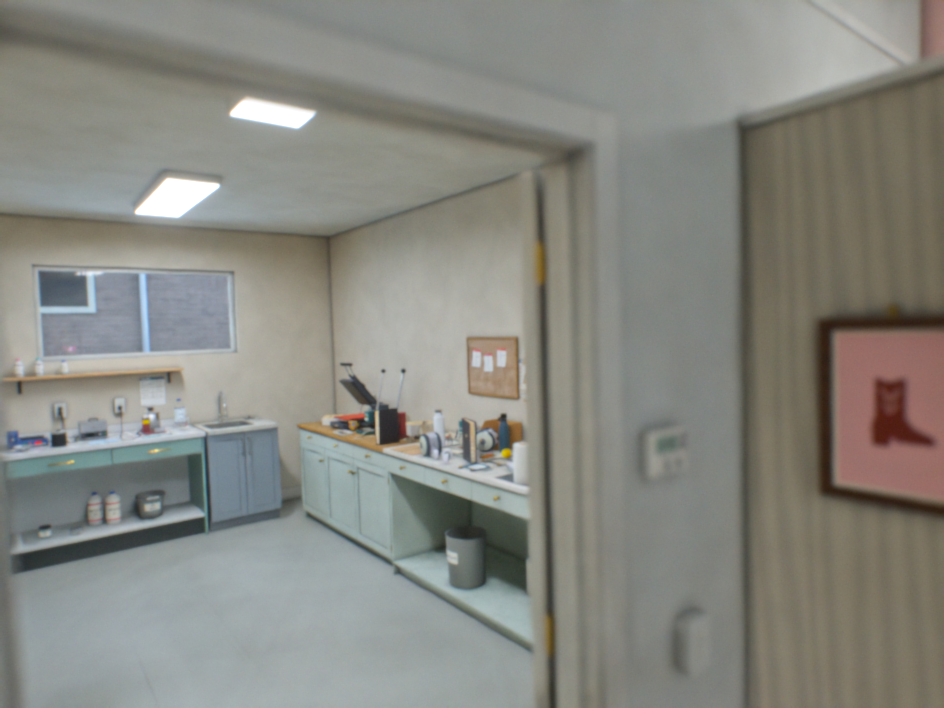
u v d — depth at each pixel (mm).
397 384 5487
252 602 3894
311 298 6380
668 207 1325
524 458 3145
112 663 3213
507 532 4331
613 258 1199
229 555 4735
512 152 1141
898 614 1283
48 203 4515
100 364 5230
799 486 1432
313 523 5466
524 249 1317
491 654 3190
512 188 4117
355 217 5438
